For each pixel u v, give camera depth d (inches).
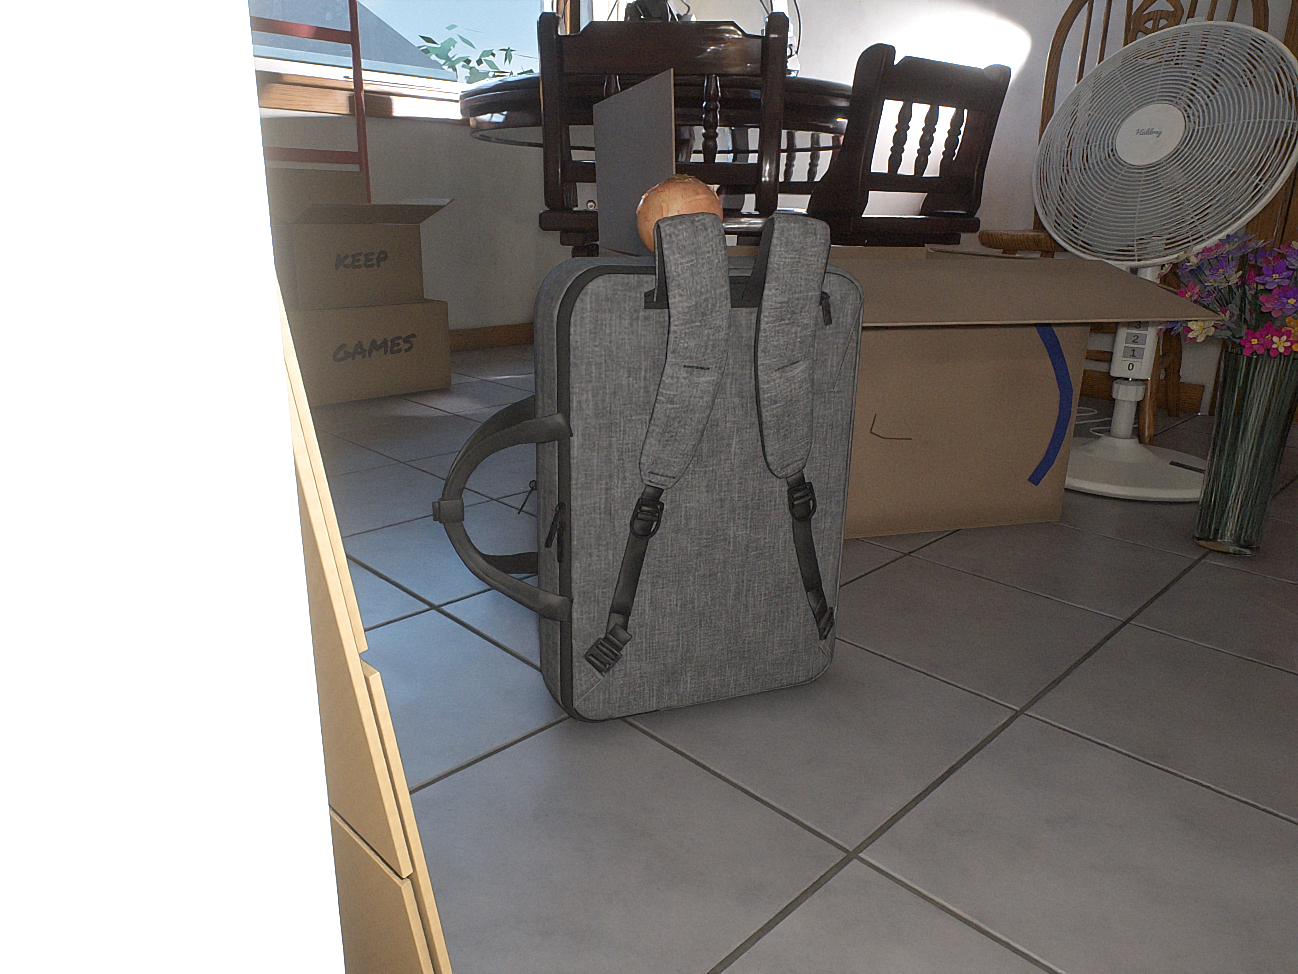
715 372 30.61
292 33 89.14
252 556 5.97
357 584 46.93
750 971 23.59
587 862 27.40
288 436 6.01
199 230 5.31
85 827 5.60
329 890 7.01
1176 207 63.22
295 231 82.16
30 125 4.63
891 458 53.97
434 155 112.65
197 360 5.46
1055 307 45.18
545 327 30.63
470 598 45.55
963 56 101.71
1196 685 38.44
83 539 5.23
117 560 5.39
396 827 11.15
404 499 60.49
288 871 6.69
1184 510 61.31
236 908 6.46
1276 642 42.48
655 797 30.47
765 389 31.54
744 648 35.73
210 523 5.73
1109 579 49.46
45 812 5.41
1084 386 98.73
